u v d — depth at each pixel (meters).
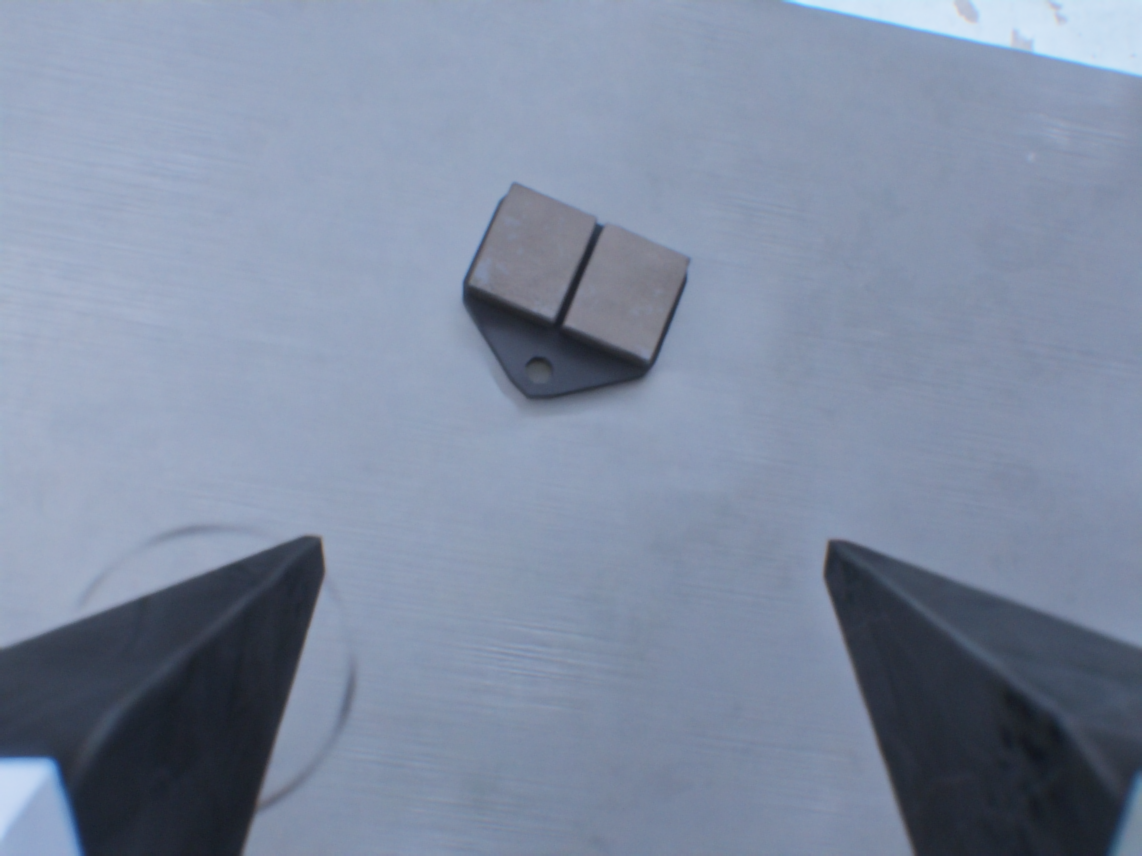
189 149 0.171
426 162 0.176
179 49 0.175
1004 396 0.181
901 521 0.173
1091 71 0.198
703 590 0.167
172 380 0.163
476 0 0.184
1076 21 1.264
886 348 0.180
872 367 0.179
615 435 0.170
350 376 0.166
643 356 0.164
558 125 0.181
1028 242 0.188
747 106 0.187
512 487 0.166
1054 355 0.184
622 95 0.184
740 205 0.182
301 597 0.107
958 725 0.078
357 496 0.163
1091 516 0.178
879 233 0.185
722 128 0.185
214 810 0.080
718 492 0.170
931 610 0.087
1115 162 0.194
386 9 0.181
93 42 0.173
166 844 0.070
